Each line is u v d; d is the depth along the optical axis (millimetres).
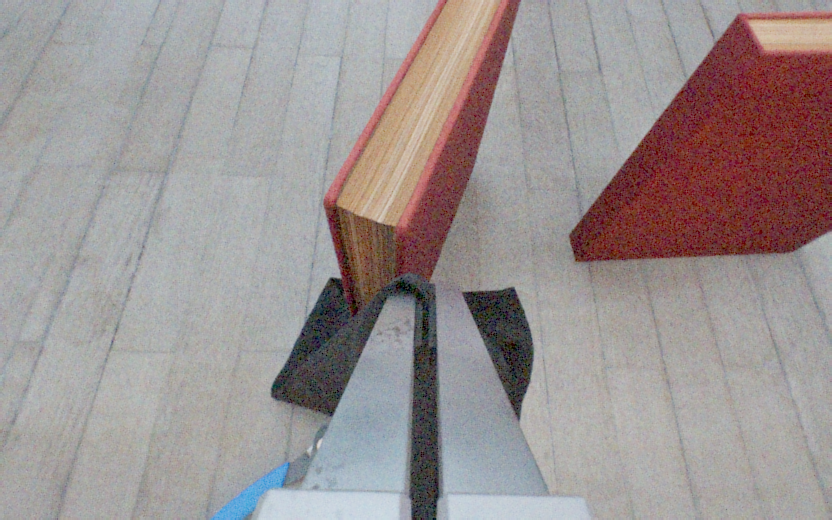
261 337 332
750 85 201
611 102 453
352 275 200
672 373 335
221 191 385
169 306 339
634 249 356
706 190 281
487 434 79
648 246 352
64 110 416
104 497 283
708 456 310
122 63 445
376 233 155
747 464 309
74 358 319
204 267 354
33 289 340
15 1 476
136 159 396
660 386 330
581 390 326
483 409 85
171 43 460
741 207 304
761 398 330
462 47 183
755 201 298
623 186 294
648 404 324
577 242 365
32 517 276
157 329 331
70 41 455
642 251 360
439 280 359
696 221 319
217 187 387
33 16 468
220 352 326
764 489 303
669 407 324
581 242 358
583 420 317
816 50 187
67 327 328
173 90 433
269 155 404
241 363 323
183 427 303
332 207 146
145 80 436
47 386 310
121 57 448
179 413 306
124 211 372
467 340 107
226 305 341
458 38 185
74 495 282
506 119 436
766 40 191
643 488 300
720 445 314
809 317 360
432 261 303
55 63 441
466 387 91
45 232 361
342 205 148
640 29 504
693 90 226
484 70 196
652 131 260
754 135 234
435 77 175
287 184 392
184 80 439
